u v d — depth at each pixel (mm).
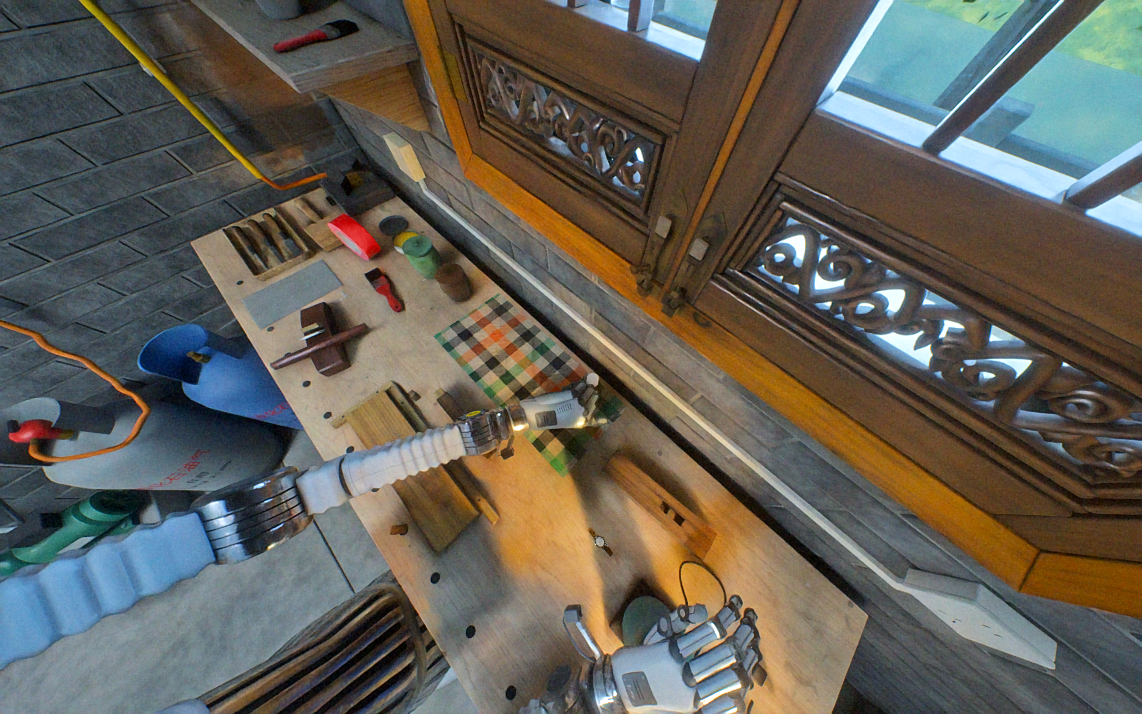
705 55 202
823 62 167
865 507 417
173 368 995
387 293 843
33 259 776
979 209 161
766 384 366
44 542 1007
